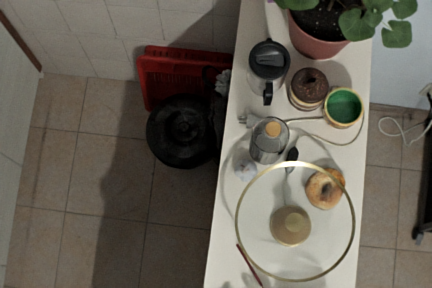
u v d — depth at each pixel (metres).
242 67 1.441
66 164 2.283
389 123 2.335
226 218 1.360
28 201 2.249
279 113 1.416
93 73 2.314
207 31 1.816
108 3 1.692
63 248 2.212
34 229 2.226
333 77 1.438
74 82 2.357
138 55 2.076
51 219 2.235
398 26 1.226
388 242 2.231
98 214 2.242
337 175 1.353
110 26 1.853
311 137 1.405
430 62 1.830
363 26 1.203
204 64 1.927
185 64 1.937
